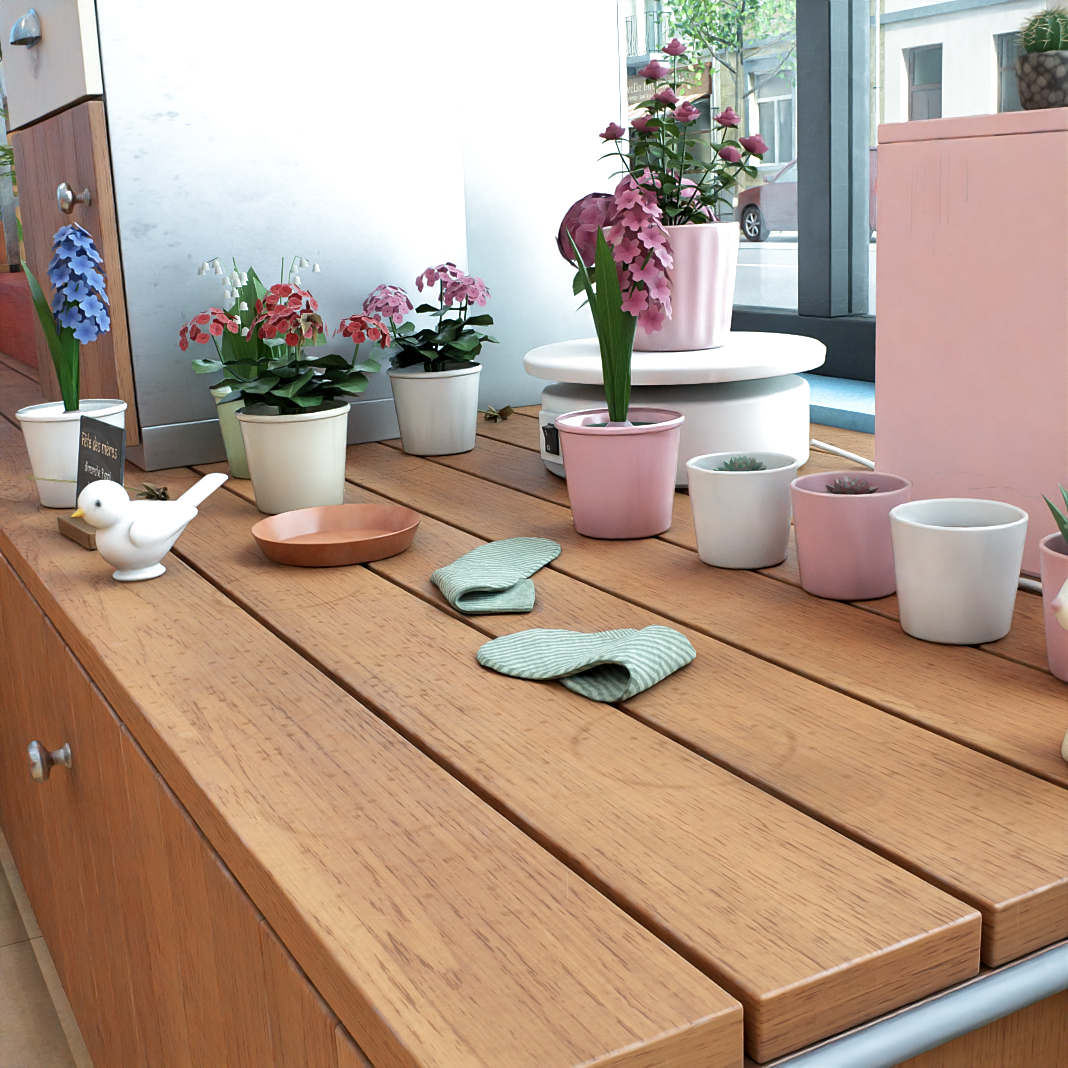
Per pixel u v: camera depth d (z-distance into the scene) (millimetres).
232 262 1524
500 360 1839
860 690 767
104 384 1554
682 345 1336
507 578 985
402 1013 480
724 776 663
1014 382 955
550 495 1306
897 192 1026
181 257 1496
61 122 1558
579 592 983
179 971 813
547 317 1860
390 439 1657
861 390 1740
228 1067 732
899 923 522
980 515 873
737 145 1308
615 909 544
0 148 2560
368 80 1558
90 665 928
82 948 1229
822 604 928
